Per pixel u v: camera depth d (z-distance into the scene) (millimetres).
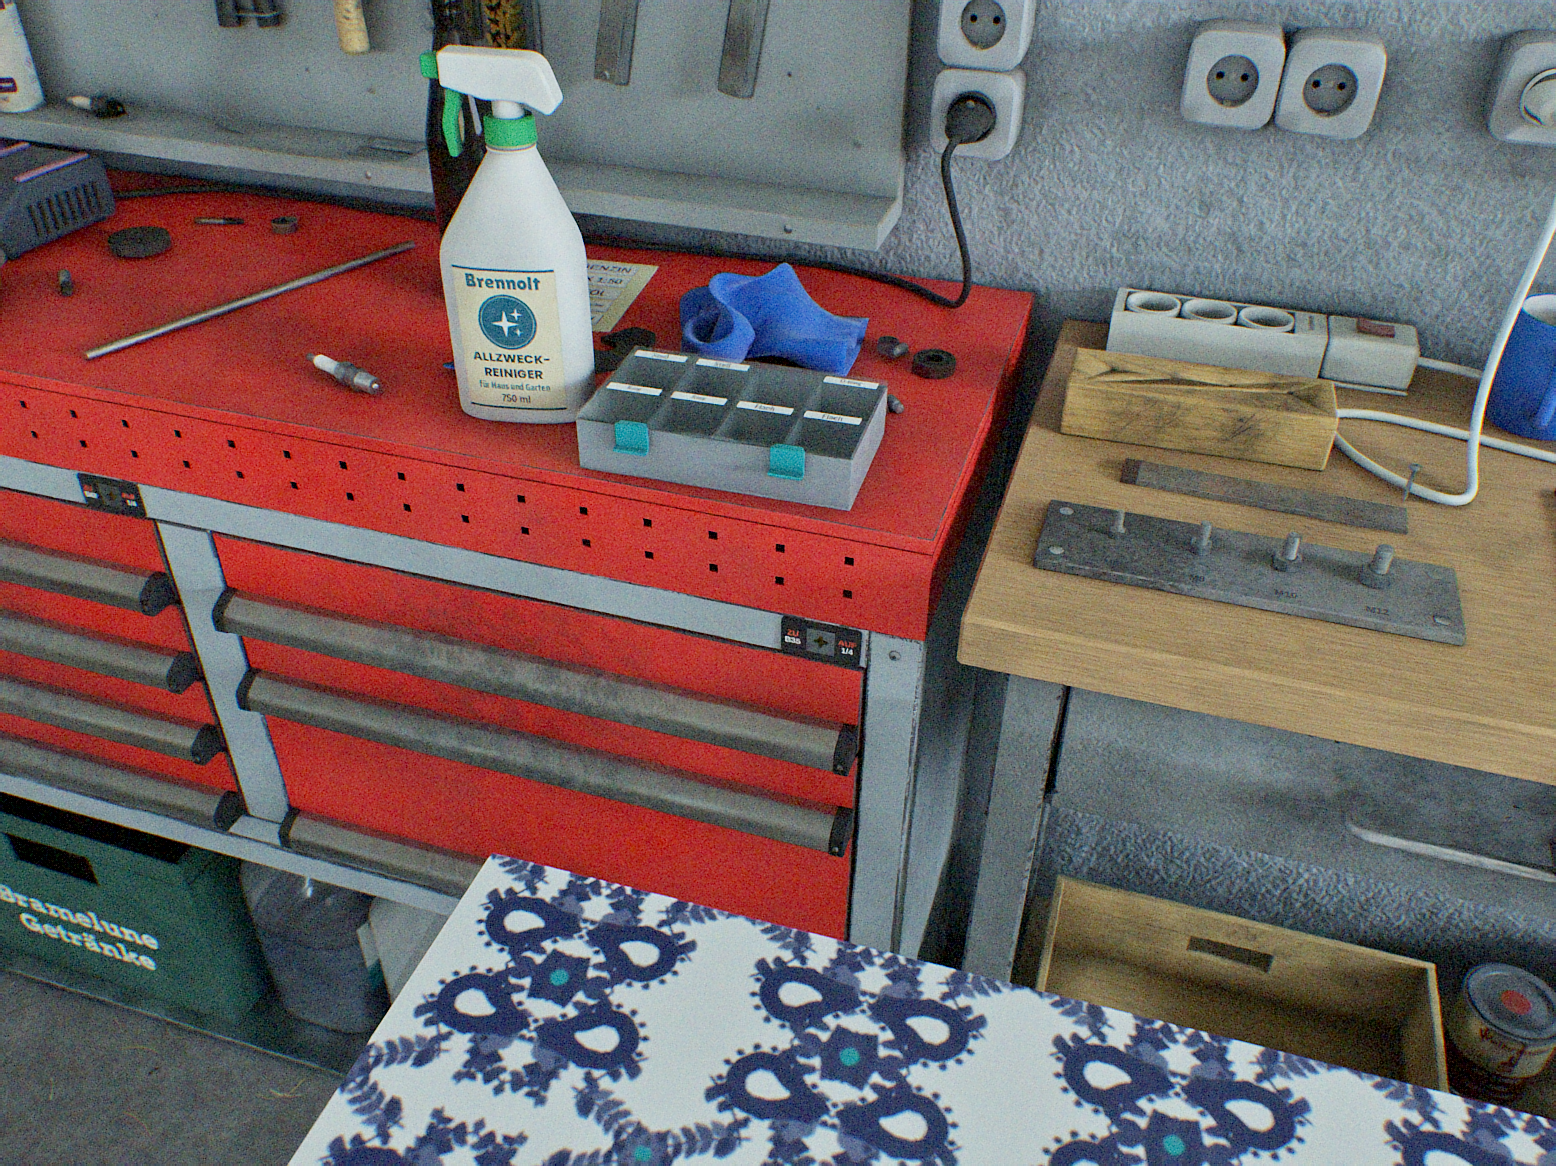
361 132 1306
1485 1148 583
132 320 1129
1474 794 838
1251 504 945
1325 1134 587
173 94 1349
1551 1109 1378
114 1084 1555
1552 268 1071
